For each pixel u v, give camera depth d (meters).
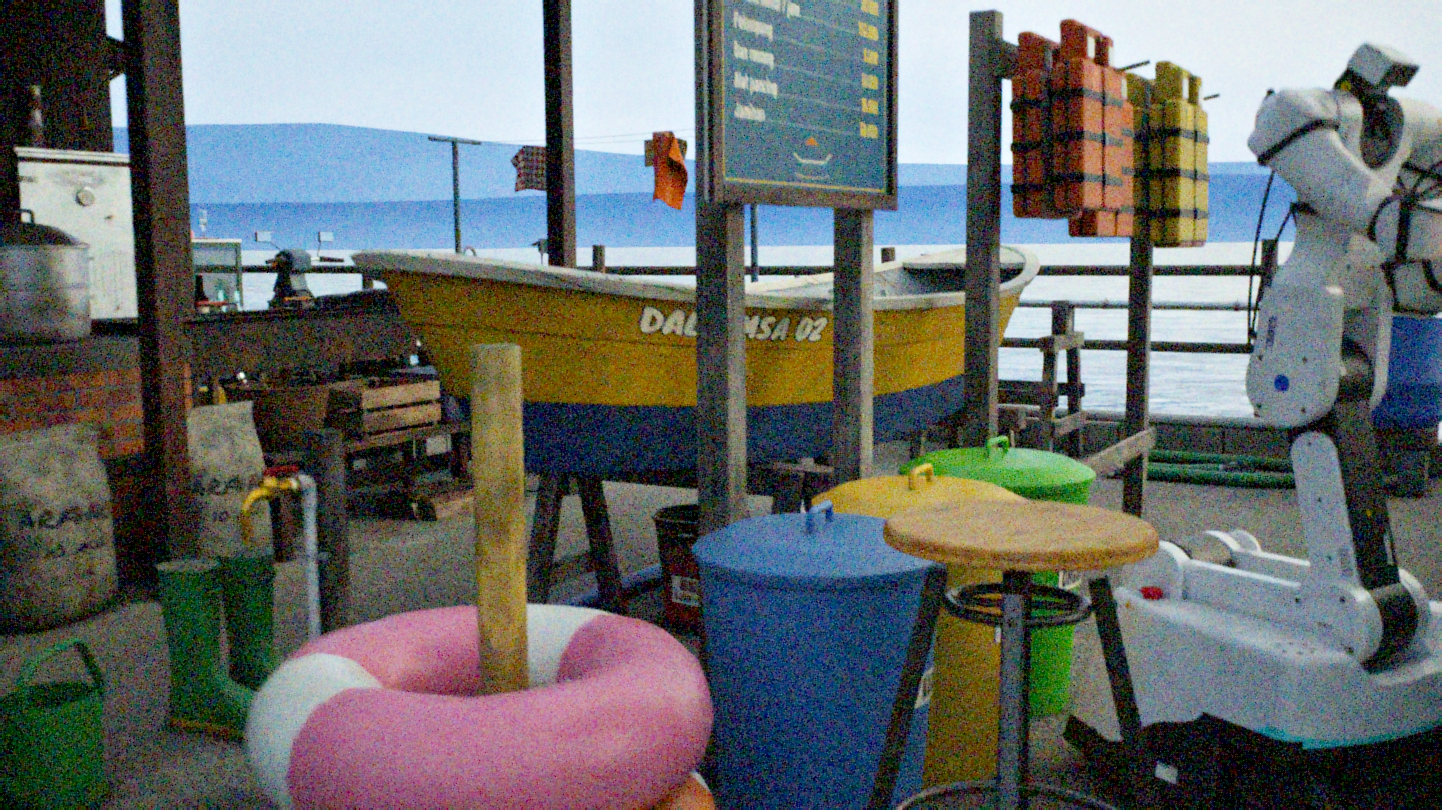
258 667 3.125
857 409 3.099
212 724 2.998
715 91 2.431
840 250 3.080
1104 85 3.415
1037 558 1.582
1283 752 2.249
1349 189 2.105
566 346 2.730
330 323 5.456
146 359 4.069
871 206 3.035
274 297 9.070
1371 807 2.357
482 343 2.648
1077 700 2.725
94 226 6.624
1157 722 2.475
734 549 2.261
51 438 3.908
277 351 5.231
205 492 4.271
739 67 2.523
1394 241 2.056
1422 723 2.308
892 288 5.169
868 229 3.081
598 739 1.570
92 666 2.735
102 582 3.957
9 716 2.528
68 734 2.552
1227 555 2.686
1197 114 4.302
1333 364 2.346
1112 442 6.873
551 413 2.793
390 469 5.519
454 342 2.638
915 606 2.229
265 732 1.627
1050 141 3.378
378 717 1.556
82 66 7.190
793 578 2.156
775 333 3.110
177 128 6.880
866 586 2.161
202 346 4.931
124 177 6.751
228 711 2.968
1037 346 7.150
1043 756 2.829
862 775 2.231
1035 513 1.804
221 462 4.331
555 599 4.123
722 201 2.472
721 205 2.536
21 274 4.213
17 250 4.202
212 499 4.286
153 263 4.011
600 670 1.711
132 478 4.363
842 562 2.178
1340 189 2.113
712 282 2.563
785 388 3.245
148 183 3.984
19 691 2.534
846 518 2.442
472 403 1.758
